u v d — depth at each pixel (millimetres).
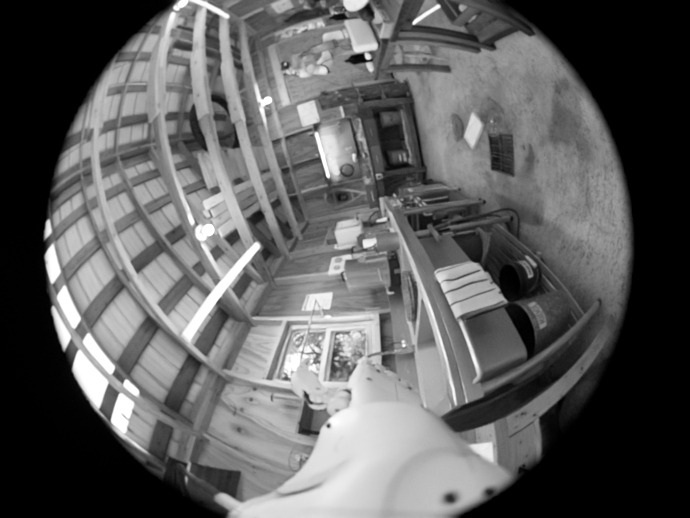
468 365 332
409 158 2666
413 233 1004
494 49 302
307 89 2621
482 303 424
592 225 199
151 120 622
